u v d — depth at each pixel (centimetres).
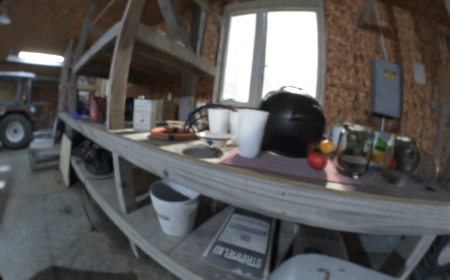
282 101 43.2
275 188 29.6
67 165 133.1
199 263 52.4
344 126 31.9
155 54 95.1
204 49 149.6
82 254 60.7
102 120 81.6
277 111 43.2
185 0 131.0
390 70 71.4
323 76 106.1
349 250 55.4
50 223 67.2
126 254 79.4
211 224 81.0
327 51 101.4
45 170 138.3
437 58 47.0
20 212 50.9
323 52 104.1
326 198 25.4
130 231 66.4
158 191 75.8
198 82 156.7
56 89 509.7
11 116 123.5
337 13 89.6
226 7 133.3
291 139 42.1
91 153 114.9
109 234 91.7
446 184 51.5
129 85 216.1
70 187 130.6
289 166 37.1
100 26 151.7
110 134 58.5
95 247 72.8
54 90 498.9
